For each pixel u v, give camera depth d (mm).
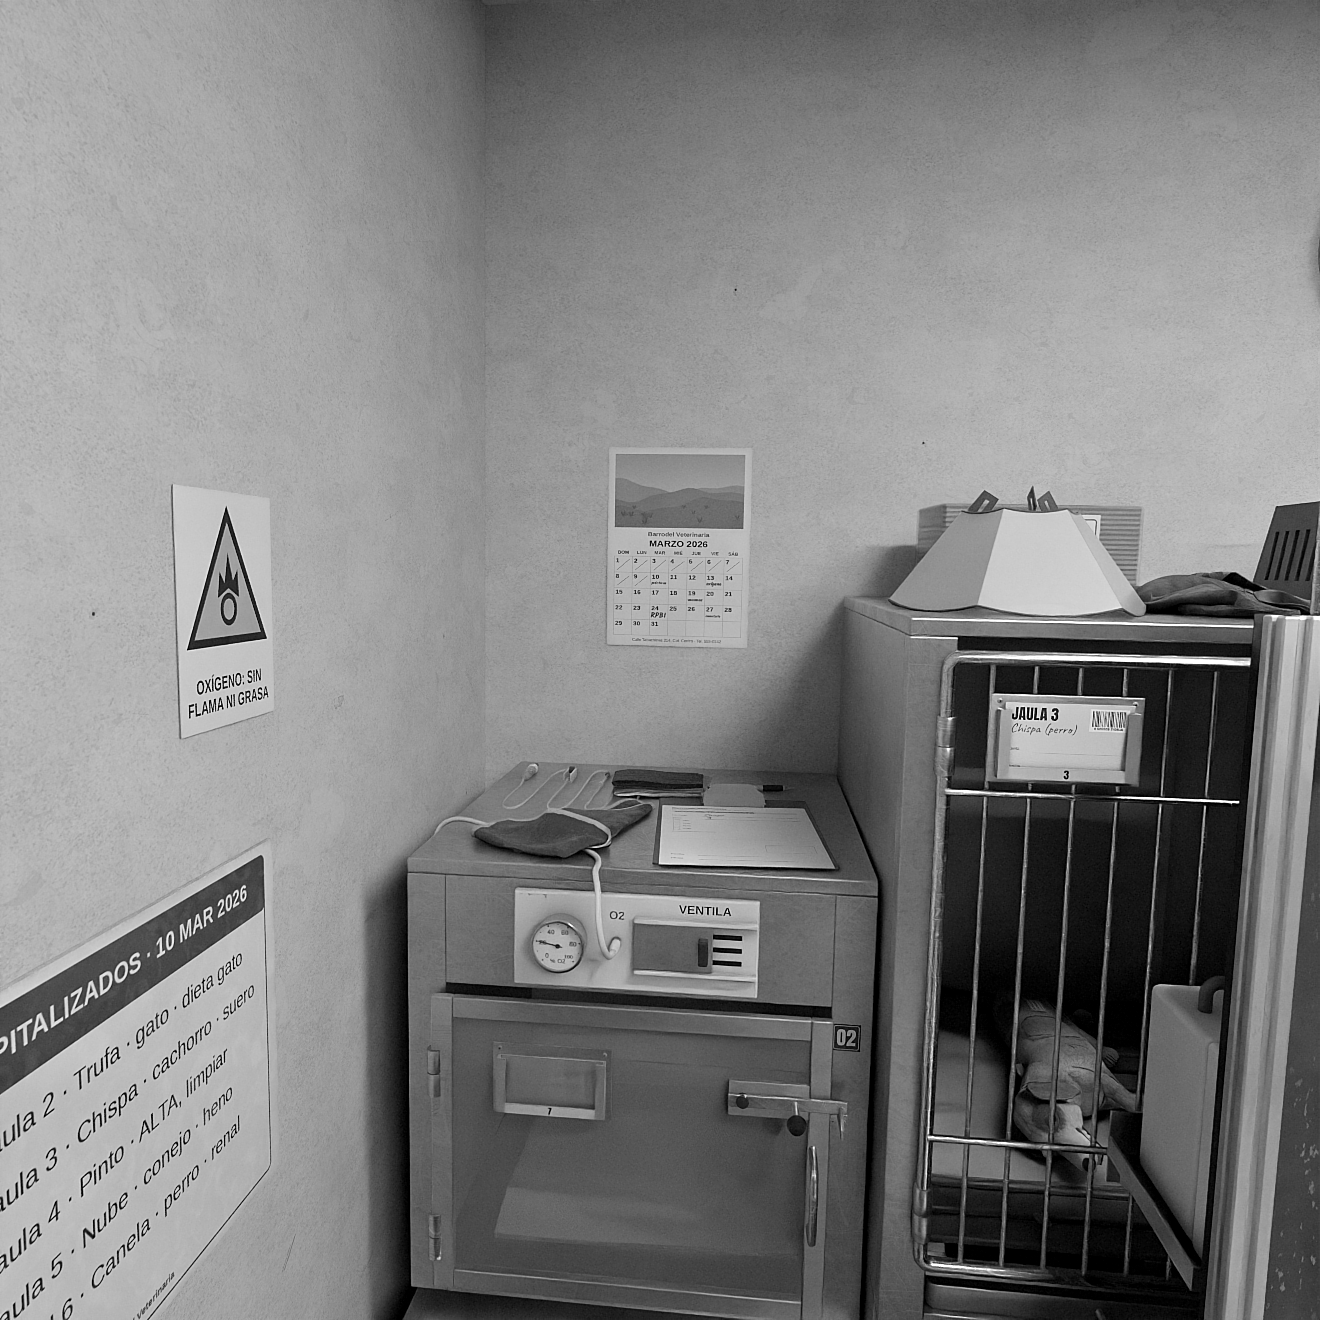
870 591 1660
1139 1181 904
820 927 1115
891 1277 1044
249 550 911
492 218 1661
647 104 1616
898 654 1040
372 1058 1260
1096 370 1585
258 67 906
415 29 1308
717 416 1656
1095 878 1656
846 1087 1131
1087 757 935
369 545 1202
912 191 1586
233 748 896
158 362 768
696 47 1598
